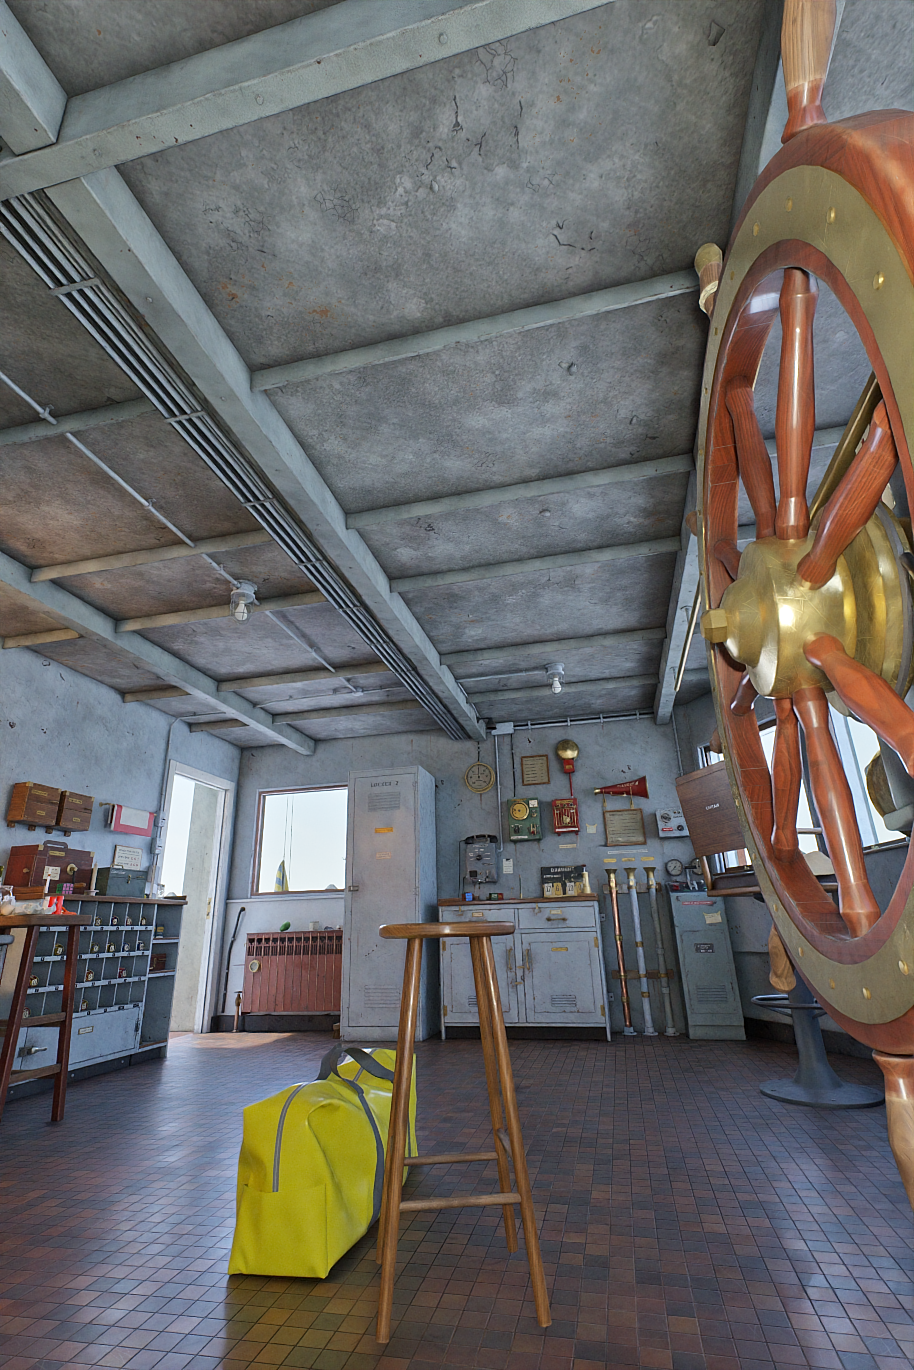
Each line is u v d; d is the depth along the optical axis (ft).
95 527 9.156
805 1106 8.664
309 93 4.111
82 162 4.443
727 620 2.219
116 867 14.450
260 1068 12.127
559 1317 4.131
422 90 4.531
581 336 6.419
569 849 16.703
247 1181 5.082
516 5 3.756
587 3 3.757
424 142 4.822
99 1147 7.818
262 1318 4.220
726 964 13.989
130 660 12.472
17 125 4.259
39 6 4.098
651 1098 9.230
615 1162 6.776
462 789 17.914
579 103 4.627
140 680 14.578
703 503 3.144
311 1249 4.666
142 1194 6.329
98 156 4.401
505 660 14.068
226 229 5.370
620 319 6.254
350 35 3.946
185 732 17.415
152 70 4.378
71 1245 5.331
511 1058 12.333
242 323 6.184
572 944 14.660
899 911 1.475
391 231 5.416
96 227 4.861
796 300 1.827
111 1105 9.790
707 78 4.519
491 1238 5.194
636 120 4.734
